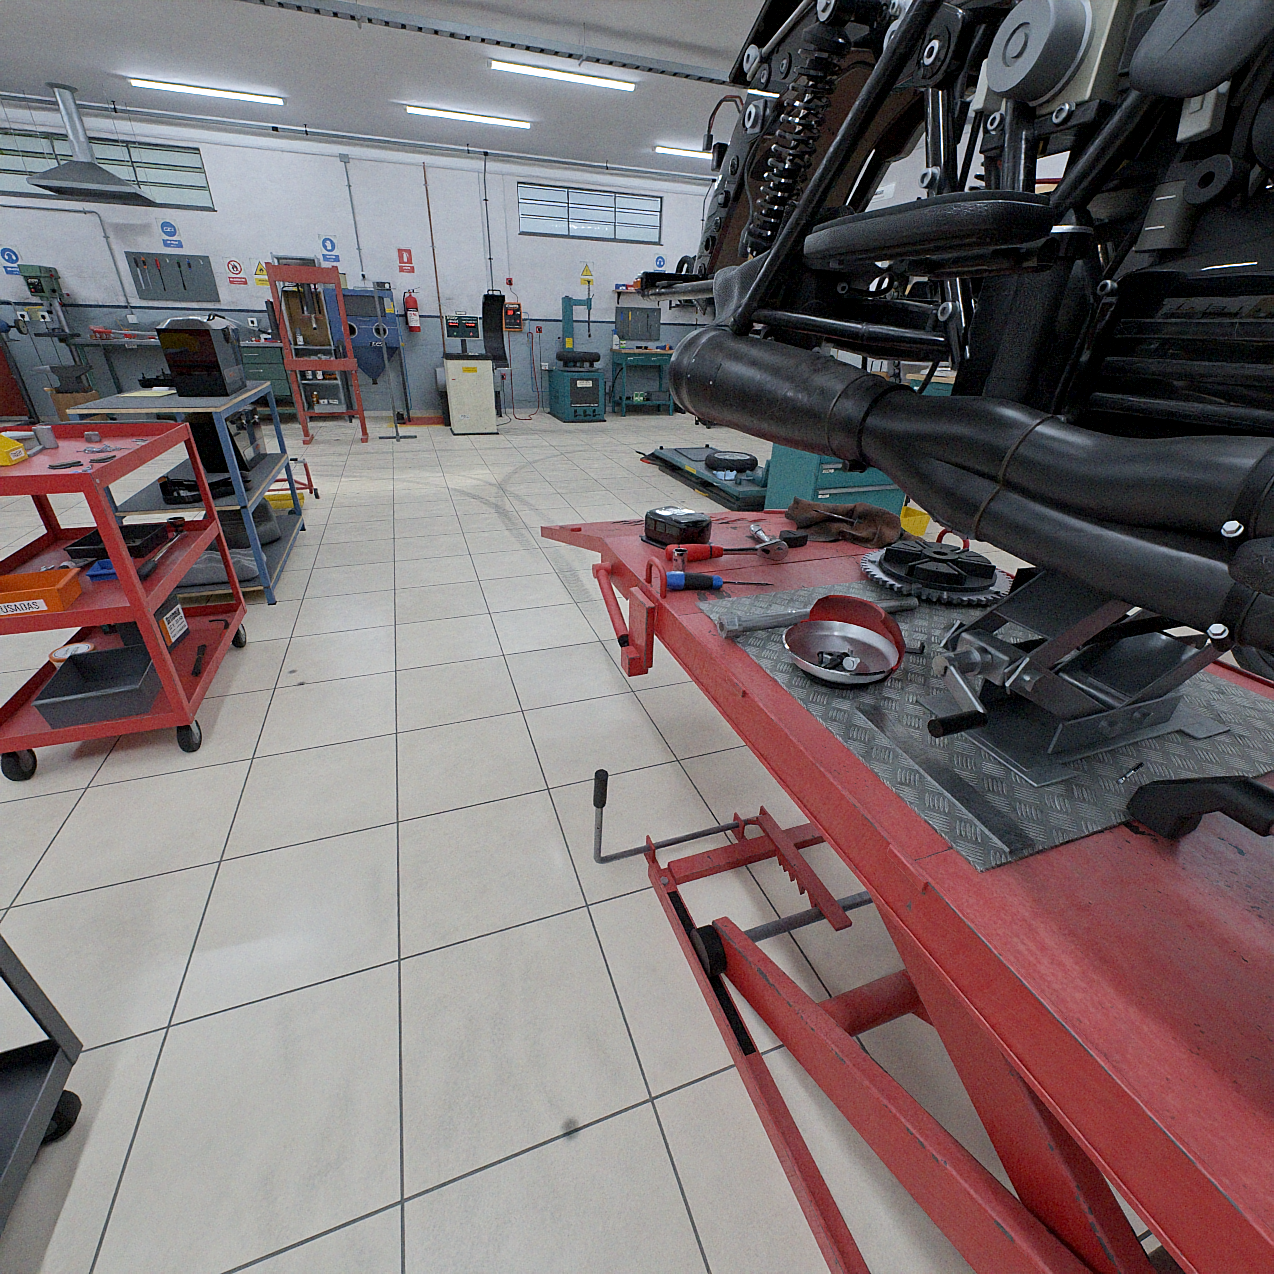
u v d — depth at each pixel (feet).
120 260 21.313
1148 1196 1.179
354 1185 2.987
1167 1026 1.327
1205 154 1.627
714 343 2.563
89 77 17.125
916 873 1.650
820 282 2.400
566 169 24.526
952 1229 2.170
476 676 7.292
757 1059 3.515
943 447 1.691
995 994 1.467
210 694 6.796
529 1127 3.221
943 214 1.271
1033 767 2.063
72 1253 2.745
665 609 3.201
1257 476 1.125
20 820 5.052
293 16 13.280
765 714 2.344
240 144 20.966
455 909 4.401
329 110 19.272
